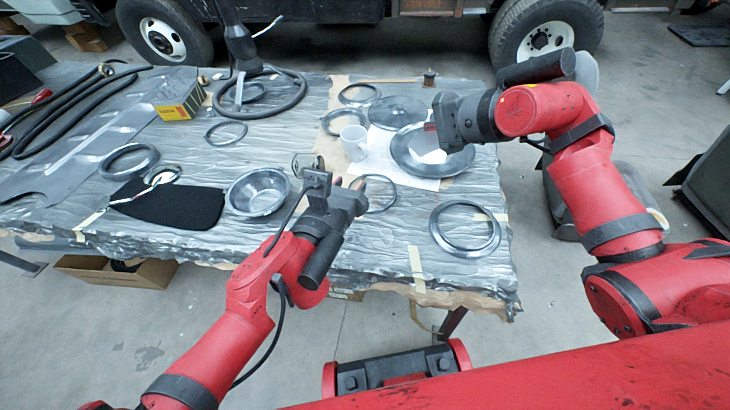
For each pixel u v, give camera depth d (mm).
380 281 674
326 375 1036
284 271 388
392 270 647
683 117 2233
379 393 67
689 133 2107
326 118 1031
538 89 332
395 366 1044
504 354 1220
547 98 330
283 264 379
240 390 1177
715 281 256
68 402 1180
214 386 298
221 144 969
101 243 775
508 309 630
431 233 706
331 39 3580
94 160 942
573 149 381
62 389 1211
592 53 2228
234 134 1019
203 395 285
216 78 1284
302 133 1007
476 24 3694
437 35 3518
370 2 2235
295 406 67
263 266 358
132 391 1193
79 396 1191
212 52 2932
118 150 948
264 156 933
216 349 312
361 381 1001
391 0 2414
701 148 1998
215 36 3806
